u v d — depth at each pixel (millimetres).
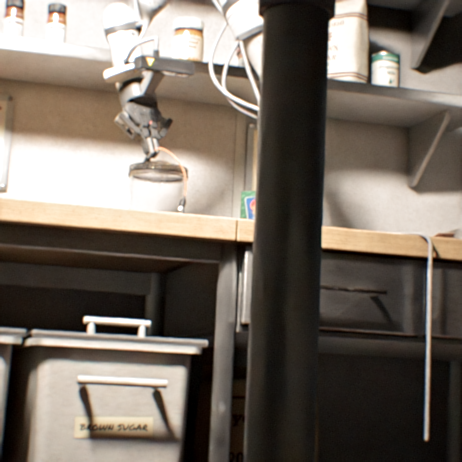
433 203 3350
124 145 3104
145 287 2974
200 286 2660
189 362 2349
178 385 2330
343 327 2409
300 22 714
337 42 3108
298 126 704
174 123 3153
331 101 3108
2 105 3014
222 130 3191
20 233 2260
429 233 3334
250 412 688
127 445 2289
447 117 3137
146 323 2354
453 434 3170
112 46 2546
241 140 3200
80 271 2930
